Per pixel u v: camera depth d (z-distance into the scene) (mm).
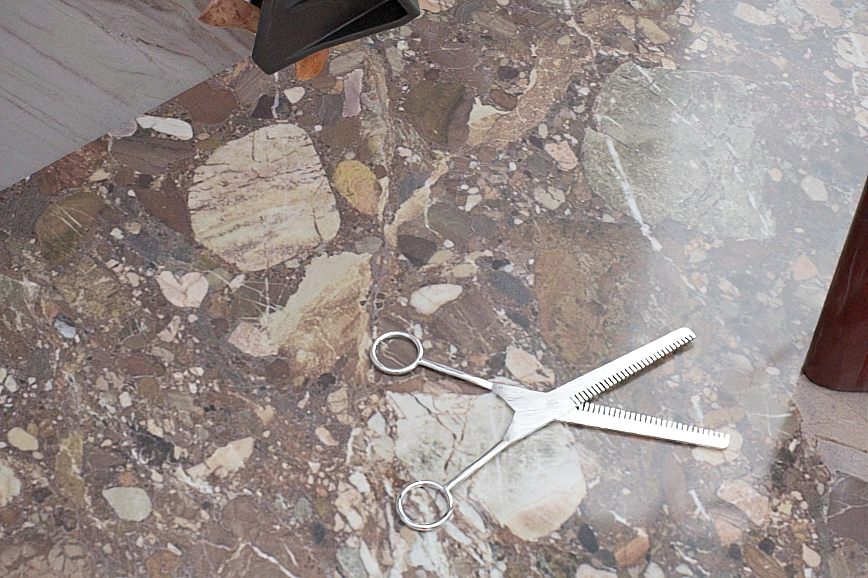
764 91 878
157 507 681
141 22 814
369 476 694
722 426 715
